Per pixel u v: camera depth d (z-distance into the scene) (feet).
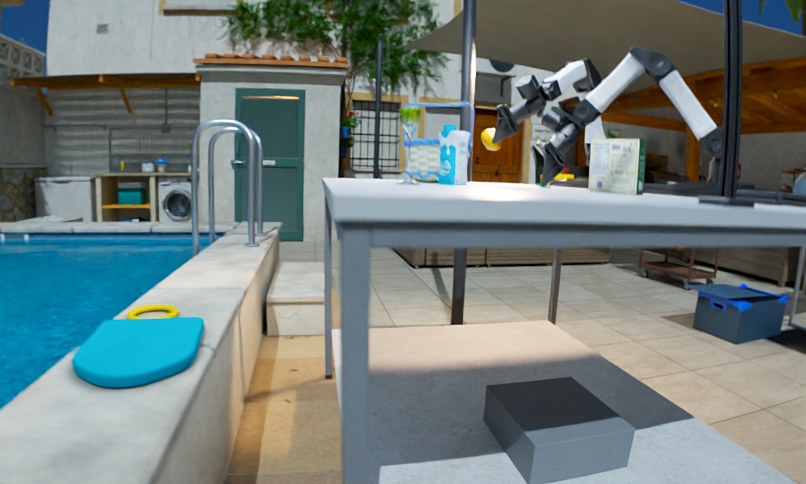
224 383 4.350
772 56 11.443
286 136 18.408
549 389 3.901
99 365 2.700
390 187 2.391
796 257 12.552
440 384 4.784
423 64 23.097
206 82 17.418
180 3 19.943
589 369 5.179
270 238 9.446
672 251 19.771
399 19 21.899
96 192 18.654
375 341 6.008
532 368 5.227
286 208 18.902
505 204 1.591
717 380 6.295
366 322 1.589
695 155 16.867
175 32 20.178
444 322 9.183
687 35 11.313
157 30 19.960
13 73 16.663
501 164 25.113
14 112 16.707
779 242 1.962
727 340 7.964
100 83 19.602
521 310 10.138
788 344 7.648
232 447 4.547
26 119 17.703
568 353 5.693
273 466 4.287
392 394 4.523
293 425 5.102
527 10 11.766
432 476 3.205
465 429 3.884
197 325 3.635
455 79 23.581
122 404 2.448
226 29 20.440
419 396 4.498
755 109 22.603
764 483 2.841
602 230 1.726
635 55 3.721
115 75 17.352
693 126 3.588
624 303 10.809
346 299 1.562
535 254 15.177
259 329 7.596
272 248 10.467
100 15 19.169
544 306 10.488
